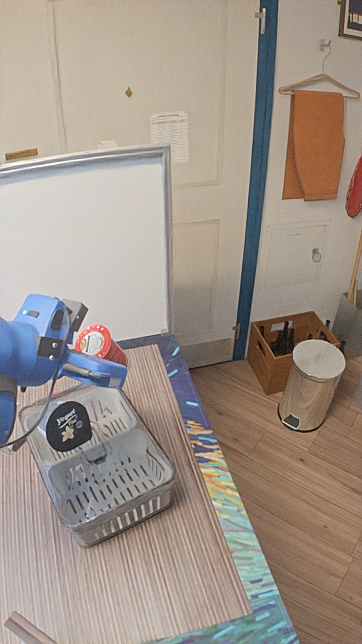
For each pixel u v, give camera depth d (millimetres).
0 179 823
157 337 1235
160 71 1249
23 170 810
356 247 2032
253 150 1533
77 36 1096
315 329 2212
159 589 654
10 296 1019
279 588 1298
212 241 1762
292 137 1538
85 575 671
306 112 1439
